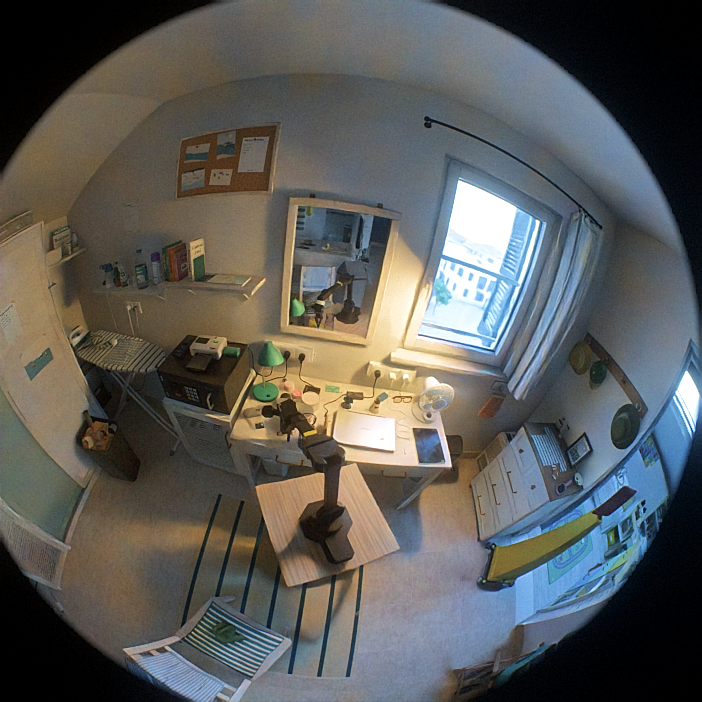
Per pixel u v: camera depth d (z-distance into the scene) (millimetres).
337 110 668
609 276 741
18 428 473
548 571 790
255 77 529
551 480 858
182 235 1077
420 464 1117
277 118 703
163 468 1534
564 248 804
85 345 1252
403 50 259
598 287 856
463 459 1971
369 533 817
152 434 1752
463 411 1619
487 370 1374
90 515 921
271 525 804
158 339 1524
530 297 1084
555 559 863
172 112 600
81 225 961
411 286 1151
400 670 418
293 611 872
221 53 258
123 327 1498
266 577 1056
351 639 705
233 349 1256
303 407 1243
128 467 1277
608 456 629
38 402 688
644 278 386
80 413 1116
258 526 1358
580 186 538
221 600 631
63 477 823
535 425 1224
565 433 1124
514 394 1288
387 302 1218
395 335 1324
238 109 656
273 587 1003
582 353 1015
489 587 900
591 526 424
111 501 1121
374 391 1523
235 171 864
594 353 947
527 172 651
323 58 392
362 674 425
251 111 671
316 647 641
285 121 715
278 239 1081
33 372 652
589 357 970
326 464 623
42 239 518
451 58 217
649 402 366
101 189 824
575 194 591
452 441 1709
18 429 471
